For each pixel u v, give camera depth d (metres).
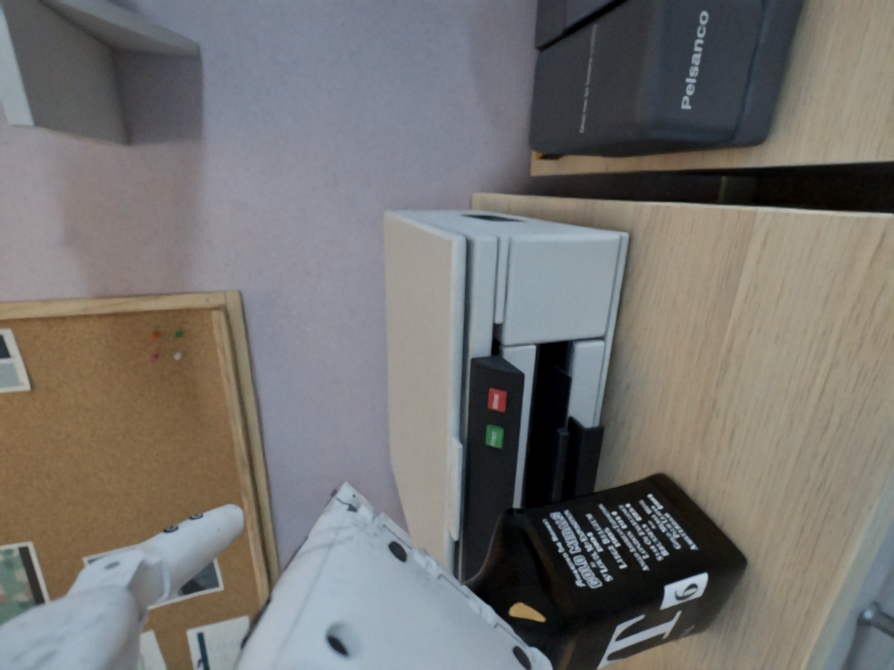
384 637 0.066
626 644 0.271
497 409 0.330
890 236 0.197
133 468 0.694
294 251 0.678
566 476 0.407
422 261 0.408
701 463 0.308
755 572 0.274
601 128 0.347
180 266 0.633
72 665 0.061
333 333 0.742
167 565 0.097
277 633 0.061
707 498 0.305
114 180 0.575
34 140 0.536
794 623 0.252
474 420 0.348
